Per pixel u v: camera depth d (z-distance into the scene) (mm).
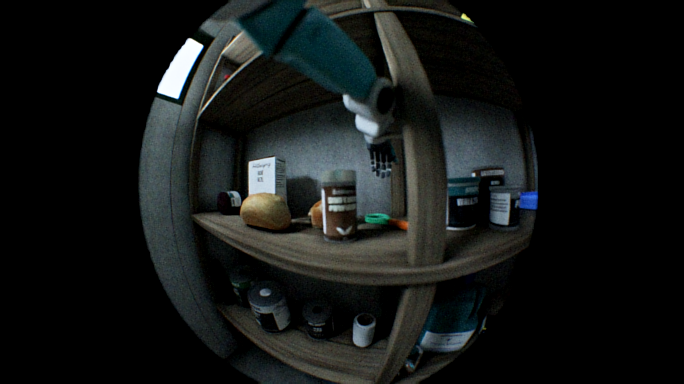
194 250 329
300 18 57
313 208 316
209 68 340
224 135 531
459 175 338
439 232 110
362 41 204
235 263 540
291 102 430
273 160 384
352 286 439
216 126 448
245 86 291
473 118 310
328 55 90
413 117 121
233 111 393
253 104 391
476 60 140
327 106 482
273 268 556
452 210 190
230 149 577
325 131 482
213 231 235
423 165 118
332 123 475
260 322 285
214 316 292
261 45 62
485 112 285
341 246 198
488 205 187
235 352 261
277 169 395
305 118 510
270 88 334
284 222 264
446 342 138
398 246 177
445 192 110
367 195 434
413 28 144
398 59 123
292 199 519
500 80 138
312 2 248
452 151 347
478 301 150
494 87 179
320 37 76
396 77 133
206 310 268
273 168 382
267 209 249
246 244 187
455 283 214
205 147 428
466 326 122
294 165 519
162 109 167
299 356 214
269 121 541
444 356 114
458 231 175
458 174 339
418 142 119
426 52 195
